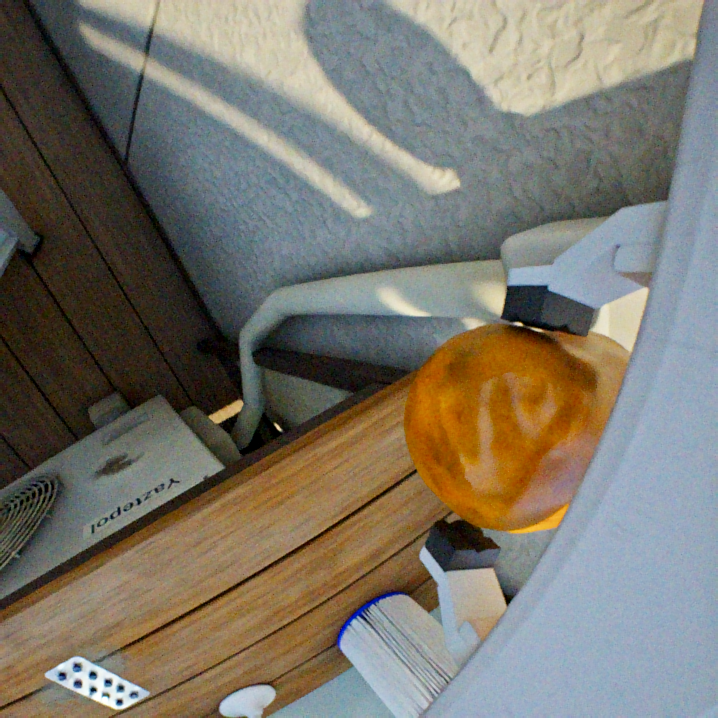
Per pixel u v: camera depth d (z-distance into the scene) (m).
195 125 0.361
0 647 0.234
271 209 0.379
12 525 0.509
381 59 0.149
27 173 0.594
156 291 0.822
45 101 0.529
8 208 0.404
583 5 0.065
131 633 0.274
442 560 0.101
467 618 0.089
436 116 0.157
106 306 0.794
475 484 0.082
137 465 0.520
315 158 0.265
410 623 0.339
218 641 0.315
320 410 0.672
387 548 0.348
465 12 0.097
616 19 0.062
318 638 0.371
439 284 0.209
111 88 0.443
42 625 0.241
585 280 0.057
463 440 0.080
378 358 0.410
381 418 0.279
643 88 0.073
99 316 0.797
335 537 0.313
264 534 0.282
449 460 0.086
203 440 0.625
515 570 0.395
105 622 0.261
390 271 0.258
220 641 0.316
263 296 0.565
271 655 0.354
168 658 0.301
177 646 0.299
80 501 0.500
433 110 0.155
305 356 0.459
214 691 0.348
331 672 0.418
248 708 0.357
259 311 0.482
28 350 0.764
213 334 0.918
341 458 0.280
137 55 0.321
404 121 0.176
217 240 0.562
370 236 0.288
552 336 0.085
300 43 0.175
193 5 0.201
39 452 0.867
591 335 0.087
